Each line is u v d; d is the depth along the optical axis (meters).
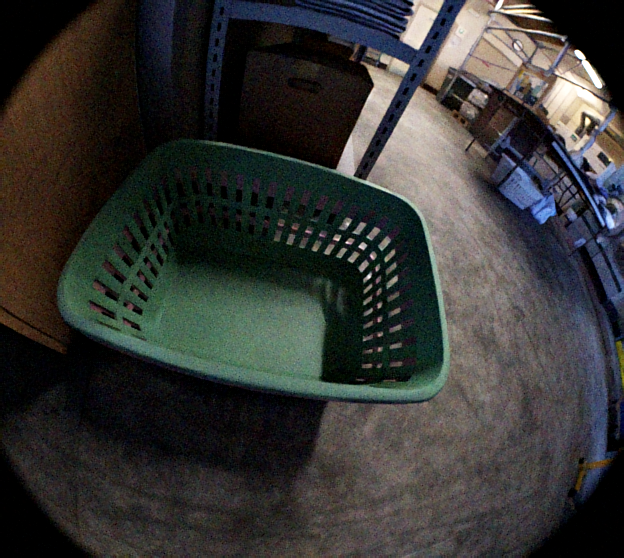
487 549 0.268
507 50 2.378
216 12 0.237
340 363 0.469
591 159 1.978
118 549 0.148
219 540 0.250
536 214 1.682
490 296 0.787
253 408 0.416
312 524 0.314
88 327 0.164
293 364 0.443
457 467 0.431
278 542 0.277
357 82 0.449
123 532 0.184
